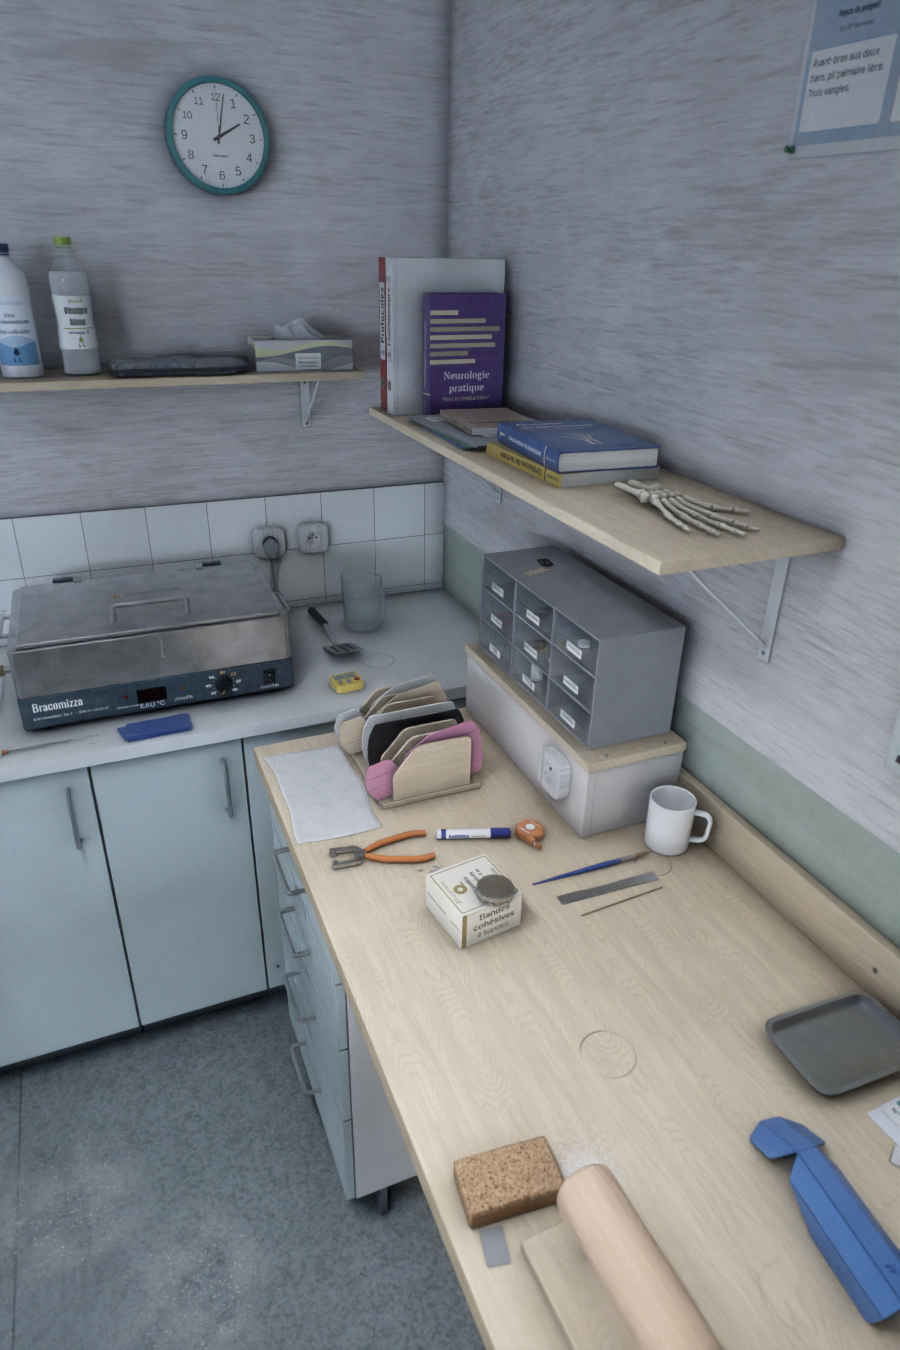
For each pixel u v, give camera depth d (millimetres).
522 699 1641
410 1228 1741
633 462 1382
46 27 1681
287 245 2012
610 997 1196
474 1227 908
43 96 1724
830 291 1107
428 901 1340
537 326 1804
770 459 1250
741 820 1424
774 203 1169
